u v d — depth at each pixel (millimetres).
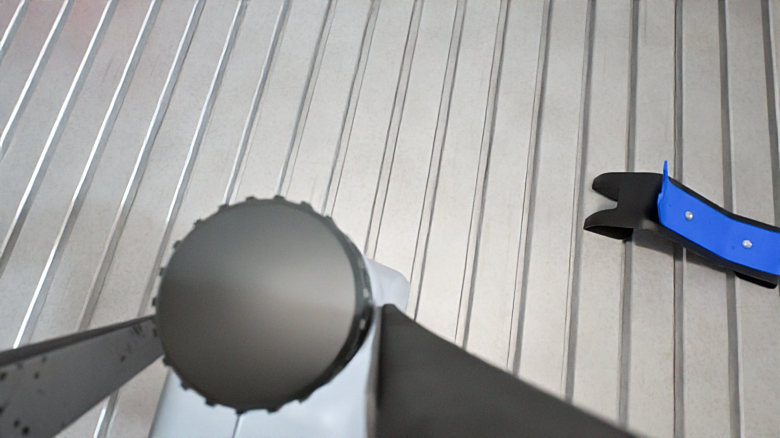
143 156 363
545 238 341
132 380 311
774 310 326
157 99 373
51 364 63
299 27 394
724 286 331
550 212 347
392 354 52
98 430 304
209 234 73
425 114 370
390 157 372
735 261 317
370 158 359
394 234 341
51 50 395
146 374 313
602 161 359
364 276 86
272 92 375
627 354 320
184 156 359
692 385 311
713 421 305
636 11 406
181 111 370
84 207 347
